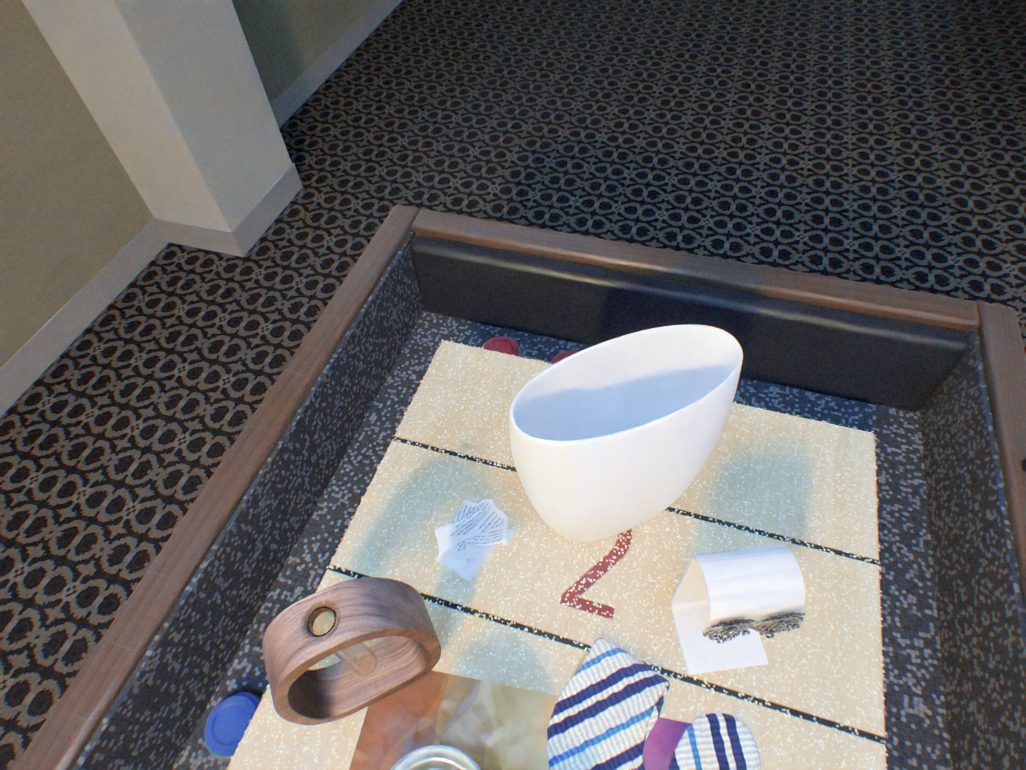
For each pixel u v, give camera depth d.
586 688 0.525
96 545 1.434
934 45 2.671
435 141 2.392
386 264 0.808
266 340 1.800
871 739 0.501
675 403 0.599
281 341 1.795
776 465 0.656
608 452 0.460
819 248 1.932
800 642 0.549
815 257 1.908
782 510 0.625
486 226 0.838
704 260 0.779
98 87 1.656
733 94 2.503
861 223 1.994
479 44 2.865
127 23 1.478
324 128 2.484
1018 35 2.691
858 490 0.634
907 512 0.713
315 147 2.404
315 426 0.709
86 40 1.547
